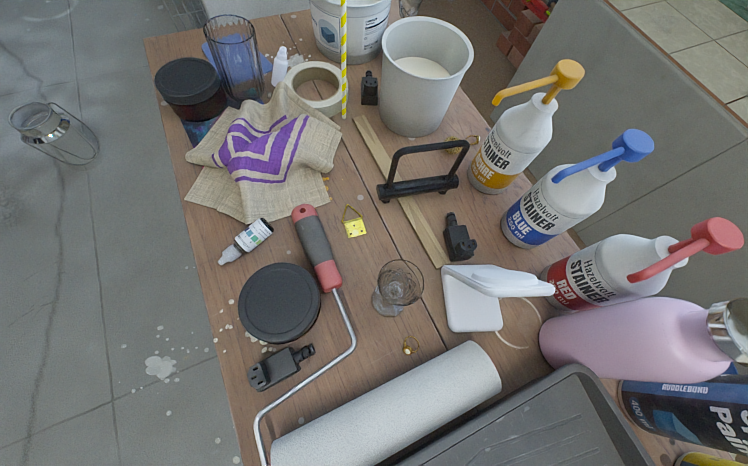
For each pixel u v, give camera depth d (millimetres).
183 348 1012
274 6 582
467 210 436
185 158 423
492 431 280
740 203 810
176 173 421
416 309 372
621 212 1108
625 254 286
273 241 393
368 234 408
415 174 454
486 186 431
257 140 383
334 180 438
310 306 314
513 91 278
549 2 1574
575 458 283
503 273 305
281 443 272
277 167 395
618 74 965
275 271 326
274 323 305
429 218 426
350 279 381
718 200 849
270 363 318
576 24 1027
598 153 1110
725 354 203
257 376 296
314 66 494
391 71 392
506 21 1833
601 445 290
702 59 848
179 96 408
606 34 957
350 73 529
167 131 448
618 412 284
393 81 401
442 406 282
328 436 267
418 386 290
